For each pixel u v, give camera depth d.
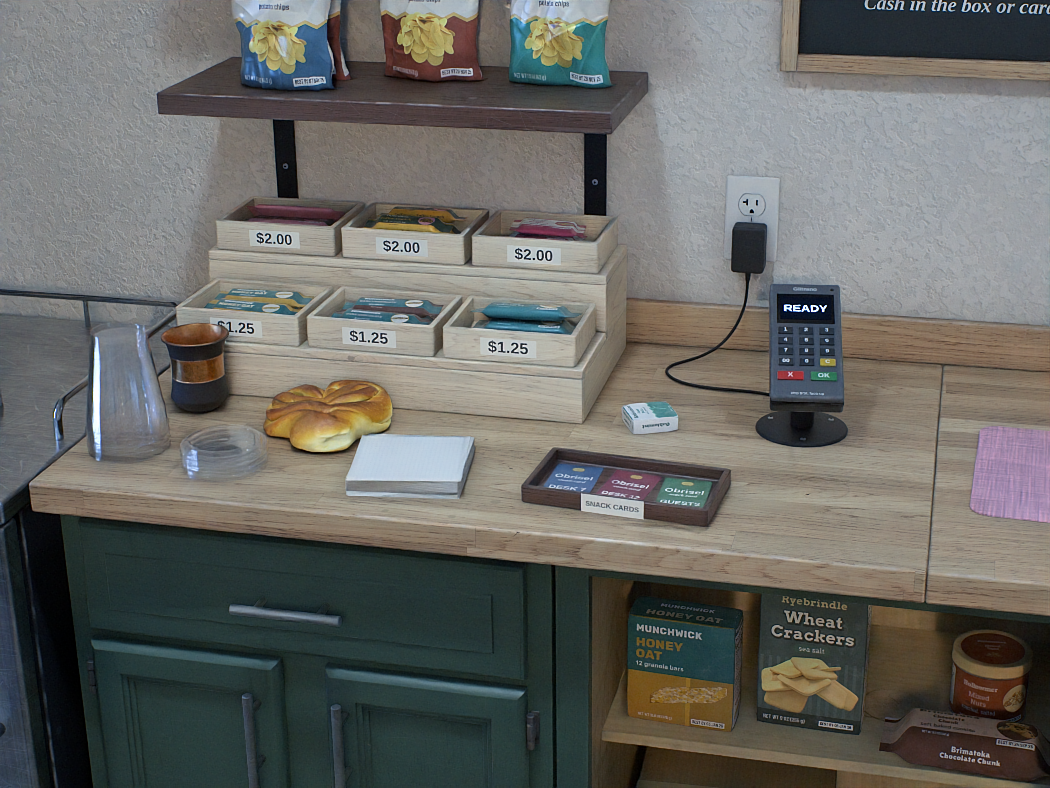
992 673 2.196
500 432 2.115
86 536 2.053
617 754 2.373
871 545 1.823
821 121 2.249
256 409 2.193
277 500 1.943
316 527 1.923
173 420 2.163
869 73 2.189
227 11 2.391
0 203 2.585
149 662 2.094
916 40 2.168
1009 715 2.222
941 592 1.771
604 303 2.222
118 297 2.520
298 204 2.415
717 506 1.907
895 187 2.257
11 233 2.599
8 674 2.084
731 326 2.360
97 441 2.104
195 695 2.107
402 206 2.350
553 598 1.961
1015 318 2.281
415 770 2.068
